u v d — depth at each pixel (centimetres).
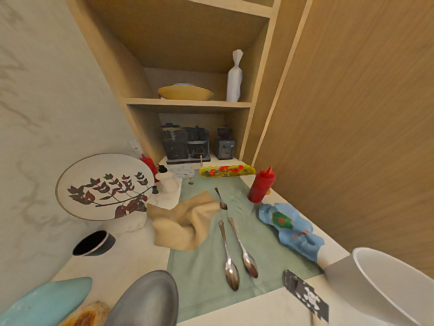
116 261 20.2
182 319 14.2
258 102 47.8
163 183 36.1
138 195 32.9
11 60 16.6
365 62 20.8
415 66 16.7
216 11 31.5
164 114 81.2
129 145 43.5
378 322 14.0
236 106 49.1
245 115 56.3
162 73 66.0
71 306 14.4
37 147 18.2
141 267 19.3
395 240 21.7
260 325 13.8
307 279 17.8
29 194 16.7
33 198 17.0
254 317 14.4
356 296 13.9
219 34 39.7
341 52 23.3
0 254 13.8
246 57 48.9
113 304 15.4
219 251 21.7
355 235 27.2
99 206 22.3
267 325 13.8
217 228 26.4
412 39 16.5
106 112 34.0
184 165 61.6
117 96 38.7
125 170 32.0
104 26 34.7
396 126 19.2
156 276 14.7
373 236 24.4
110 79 35.5
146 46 45.9
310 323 13.9
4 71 15.8
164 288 15.7
